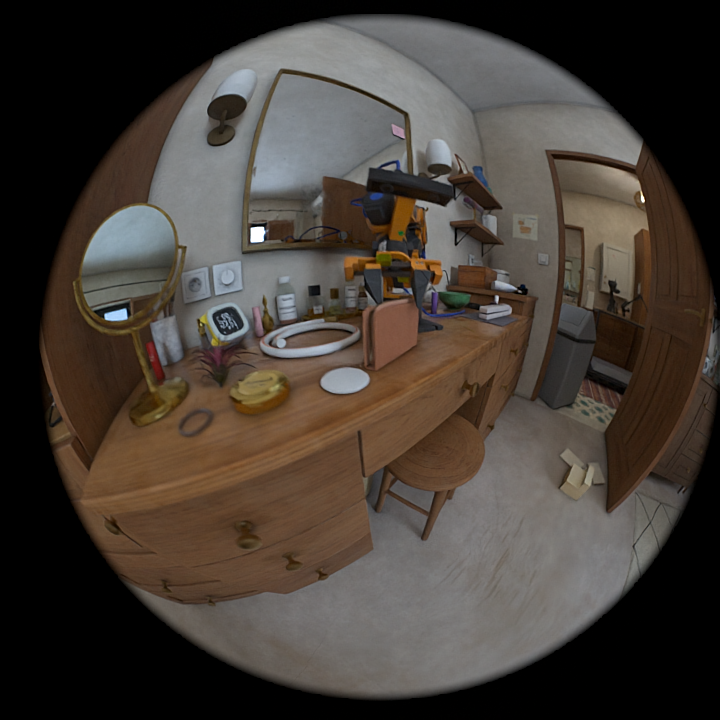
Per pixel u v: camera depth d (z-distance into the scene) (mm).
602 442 691
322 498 205
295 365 266
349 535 293
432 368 255
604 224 1036
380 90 311
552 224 814
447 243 924
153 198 133
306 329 431
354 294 586
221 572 104
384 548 509
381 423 232
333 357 293
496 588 258
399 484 804
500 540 453
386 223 277
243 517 132
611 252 1070
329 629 164
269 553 166
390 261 277
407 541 533
